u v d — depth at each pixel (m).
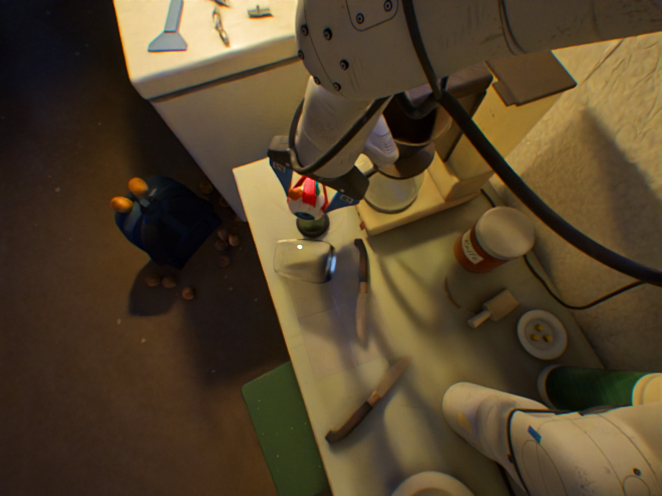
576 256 0.561
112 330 1.334
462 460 0.530
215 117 0.831
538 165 0.573
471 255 0.583
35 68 1.827
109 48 1.868
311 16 0.156
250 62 0.723
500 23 0.116
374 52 0.152
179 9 0.723
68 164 1.609
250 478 1.152
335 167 0.317
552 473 0.267
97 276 1.412
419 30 0.134
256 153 1.023
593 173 0.479
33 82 1.792
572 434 0.271
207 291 1.381
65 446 1.196
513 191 0.161
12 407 1.244
